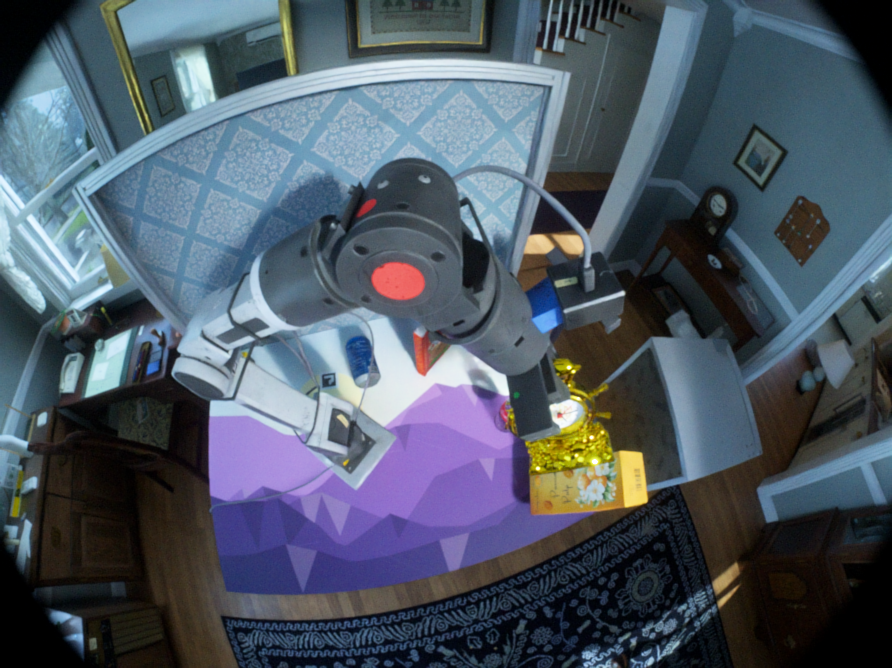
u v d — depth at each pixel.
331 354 0.715
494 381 0.692
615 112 2.687
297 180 0.418
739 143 0.970
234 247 0.468
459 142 0.451
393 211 0.113
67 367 0.666
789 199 0.783
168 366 0.816
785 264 0.930
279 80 0.265
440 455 0.588
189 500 1.105
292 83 0.273
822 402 1.275
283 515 0.486
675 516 1.160
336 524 0.490
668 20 0.686
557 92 0.381
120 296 0.904
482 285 0.149
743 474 1.230
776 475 1.048
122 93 0.356
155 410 0.961
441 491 0.545
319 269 0.138
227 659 0.570
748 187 1.038
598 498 0.379
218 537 0.425
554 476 0.471
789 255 0.888
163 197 0.325
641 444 0.827
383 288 0.132
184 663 0.444
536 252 2.331
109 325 0.854
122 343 0.826
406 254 0.116
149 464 0.832
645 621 0.806
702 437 0.640
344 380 0.677
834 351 1.088
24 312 0.499
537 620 0.913
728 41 0.617
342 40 0.612
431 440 0.606
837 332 2.098
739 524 1.028
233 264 0.495
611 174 3.461
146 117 0.473
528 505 0.529
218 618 0.726
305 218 0.481
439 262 0.121
